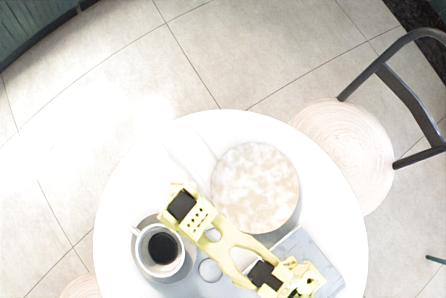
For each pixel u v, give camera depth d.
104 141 1.047
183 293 0.528
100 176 1.023
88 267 0.937
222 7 1.366
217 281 0.562
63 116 0.952
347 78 1.625
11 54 0.753
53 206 0.892
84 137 1.001
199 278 0.549
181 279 0.516
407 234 1.642
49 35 0.910
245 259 0.597
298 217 0.661
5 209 0.750
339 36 1.647
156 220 0.517
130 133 1.109
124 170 0.509
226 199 0.589
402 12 1.903
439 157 1.823
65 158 0.946
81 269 0.919
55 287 0.836
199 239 0.355
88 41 1.025
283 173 0.648
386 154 1.098
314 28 1.585
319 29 1.597
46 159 0.895
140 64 1.153
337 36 1.641
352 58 1.660
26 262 0.777
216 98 1.307
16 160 0.807
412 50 1.874
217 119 0.612
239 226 0.587
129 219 0.502
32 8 0.678
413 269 1.628
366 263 0.714
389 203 1.621
